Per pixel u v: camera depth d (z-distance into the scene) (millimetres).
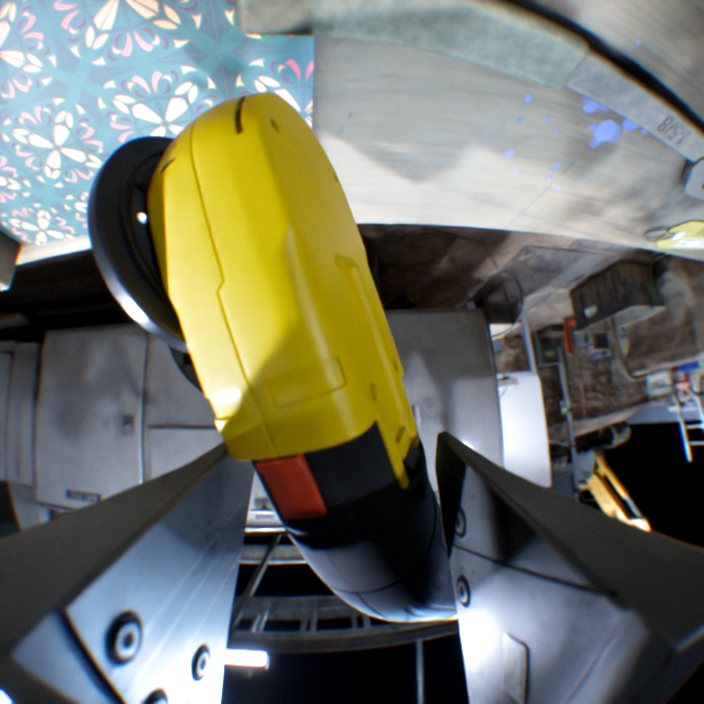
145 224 67
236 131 52
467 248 1859
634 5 52
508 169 158
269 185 52
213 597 52
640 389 4241
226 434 63
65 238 162
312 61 91
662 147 120
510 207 193
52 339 1291
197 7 62
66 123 87
